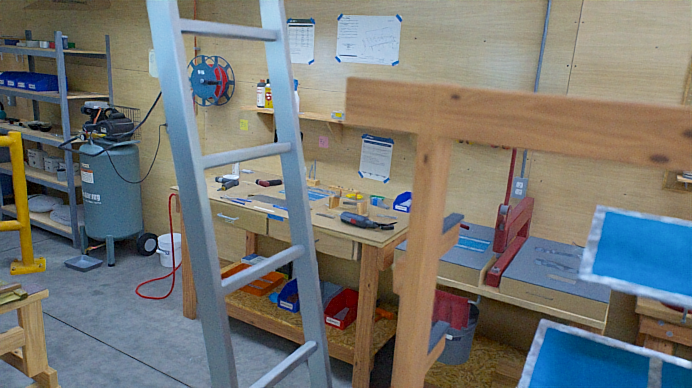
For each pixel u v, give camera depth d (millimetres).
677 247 937
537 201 2754
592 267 904
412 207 908
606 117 724
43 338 2283
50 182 4324
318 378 1551
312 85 3328
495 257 2443
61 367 2767
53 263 4030
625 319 2650
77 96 4093
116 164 3894
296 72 3370
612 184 2552
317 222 2646
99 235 4007
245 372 2828
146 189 4395
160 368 2814
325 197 3119
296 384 2754
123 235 4064
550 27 2549
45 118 4948
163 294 3648
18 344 2147
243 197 3005
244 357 2965
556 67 2572
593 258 927
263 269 1311
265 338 3175
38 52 4029
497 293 2188
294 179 1441
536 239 2648
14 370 2717
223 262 4094
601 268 900
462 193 2960
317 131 3381
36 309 2229
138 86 4179
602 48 2453
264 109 3344
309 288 1496
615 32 2413
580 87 2536
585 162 2594
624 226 1009
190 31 1110
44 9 4582
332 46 3194
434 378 2557
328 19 3169
